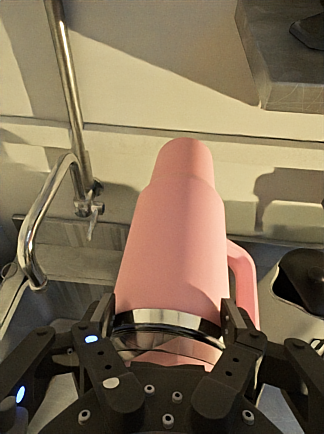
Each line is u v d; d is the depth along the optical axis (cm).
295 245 63.6
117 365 10.8
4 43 40.5
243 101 42.9
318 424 10.9
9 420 9.7
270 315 45.7
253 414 9.6
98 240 69.1
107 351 11.5
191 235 21.3
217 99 43.0
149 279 18.9
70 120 45.4
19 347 12.5
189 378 11.0
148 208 24.3
